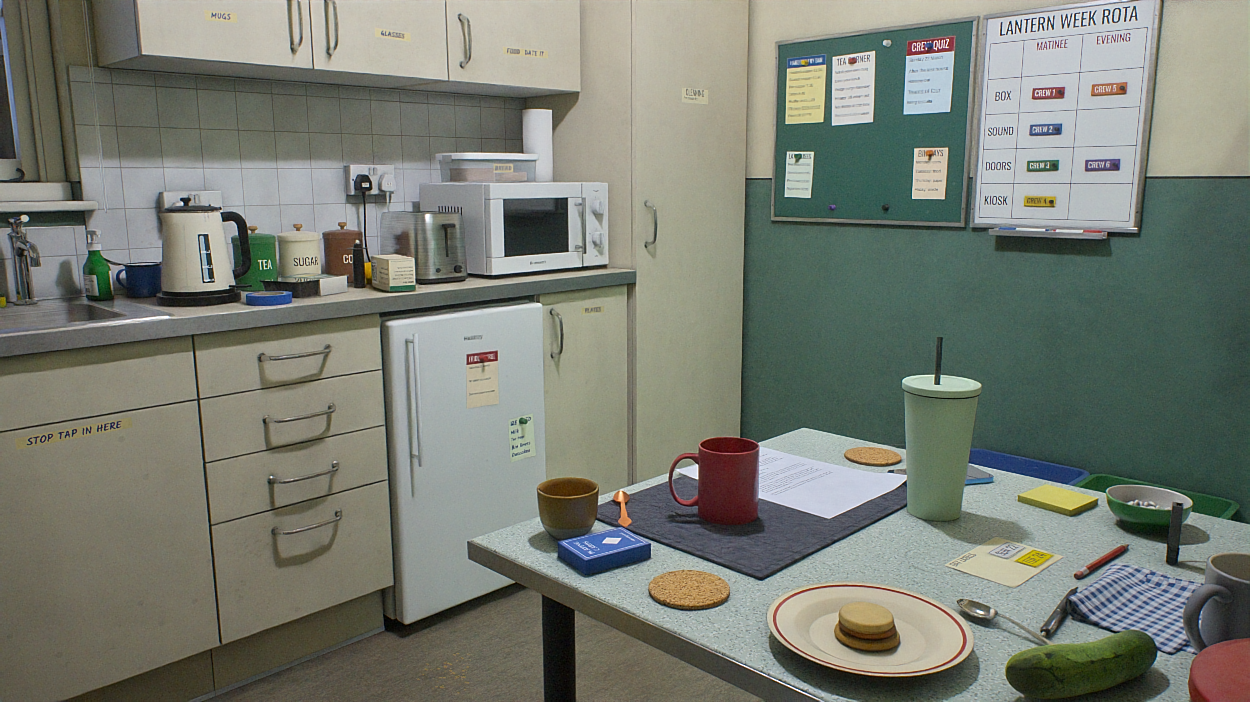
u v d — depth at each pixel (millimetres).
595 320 2808
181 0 2058
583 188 2807
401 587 2405
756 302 3264
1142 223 2366
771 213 3149
